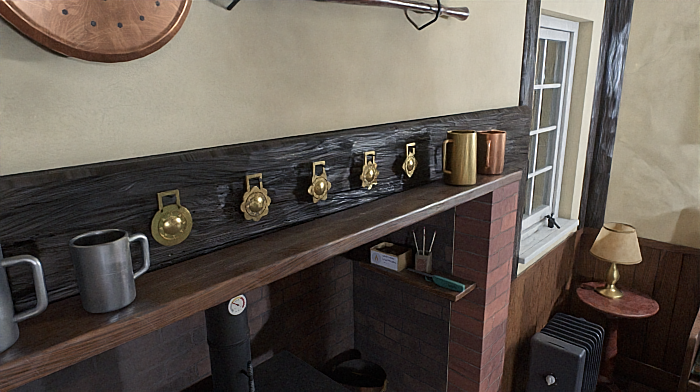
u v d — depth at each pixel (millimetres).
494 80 1611
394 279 2160
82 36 605
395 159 1203
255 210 866
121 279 610
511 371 2271
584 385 2094
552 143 2452
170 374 1698
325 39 1000
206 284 690
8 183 594
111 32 628
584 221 2734
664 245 2468
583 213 2689
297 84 964
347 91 1078
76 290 673
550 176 2495
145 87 736
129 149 734
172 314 640
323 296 2253
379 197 1179
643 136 2442
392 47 1171
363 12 1072
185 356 1732
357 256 2340
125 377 1571
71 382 1442
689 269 2419
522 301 2214
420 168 1301
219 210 833
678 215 2404
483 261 1815
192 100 798
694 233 2370
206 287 680
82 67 666
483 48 1516
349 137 1057
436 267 1992
